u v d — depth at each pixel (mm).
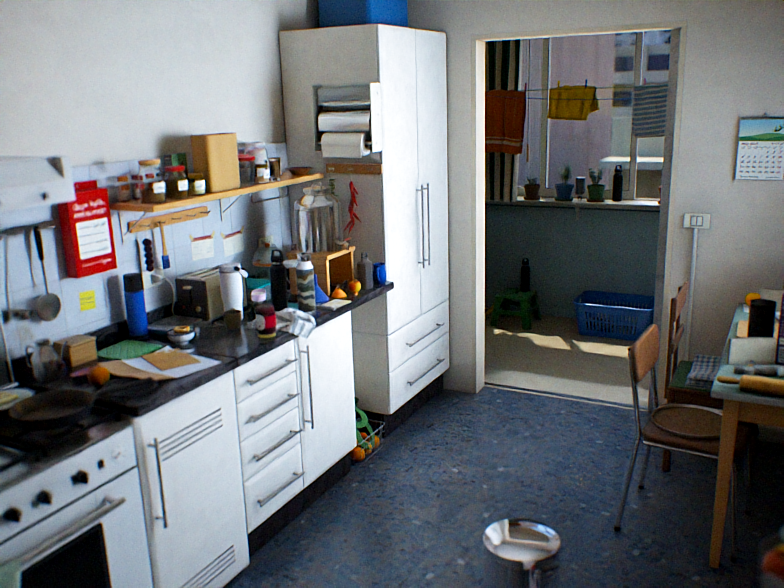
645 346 3181
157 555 2594
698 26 3720
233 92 3634
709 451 2992
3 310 2661
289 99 3954
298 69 3886
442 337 4670
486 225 6454
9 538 2102
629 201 5879
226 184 3316
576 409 4511
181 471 2661
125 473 2426
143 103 3146
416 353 4356
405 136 3969
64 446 2273
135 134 3123
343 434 3648
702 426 3148
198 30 3387
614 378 4970
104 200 2923
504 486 3663
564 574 2987
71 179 2286
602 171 5887
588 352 5471
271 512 3177
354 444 3755
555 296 6323
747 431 3111
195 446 2713
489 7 4167
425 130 4174
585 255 6122
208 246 3567
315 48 3811
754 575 2945
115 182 3045
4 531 2061
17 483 2076
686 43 3762
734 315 3695
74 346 2786
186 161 3290
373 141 3677
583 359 5334
